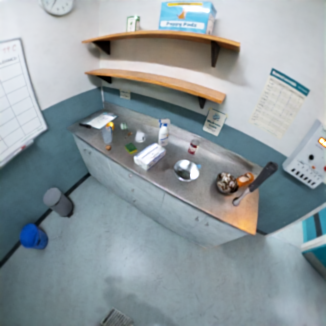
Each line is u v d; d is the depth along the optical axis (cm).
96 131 113.5
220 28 50.1
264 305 70.0
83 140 104.7
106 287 87.0
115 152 96.9
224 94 73.6
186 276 105.8
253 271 105.2
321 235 93.3
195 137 110.1
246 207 75.4
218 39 42.1
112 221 140.3
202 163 100.0
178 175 88.3
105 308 70.2
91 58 97.1
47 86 75.1
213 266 114.0
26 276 63.0
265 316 59.4
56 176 124.2
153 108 115.9
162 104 108.4
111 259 109.6
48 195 108.6
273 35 36.8
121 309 73.0
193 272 109.2
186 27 47.1
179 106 101.6
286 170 73.0
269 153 82.4
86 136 106.8
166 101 104.6
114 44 88.1
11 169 69.3
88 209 144.7
